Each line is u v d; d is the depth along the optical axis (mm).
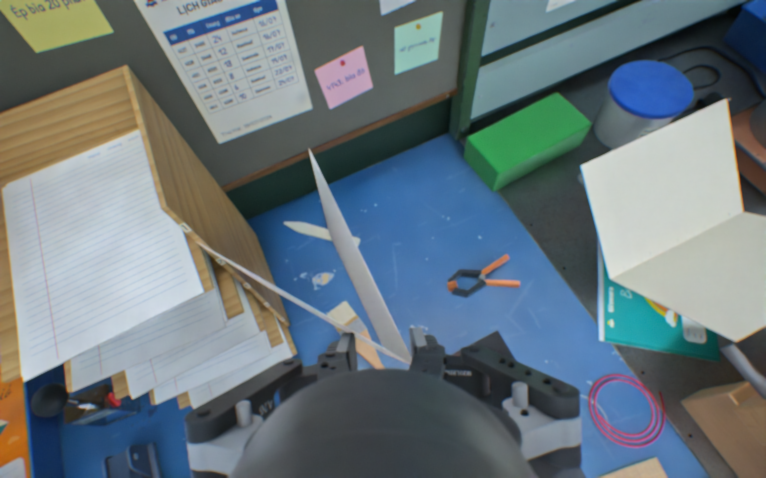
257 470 66
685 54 854
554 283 668
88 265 398
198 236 389
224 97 529
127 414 641
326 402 81
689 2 770
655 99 675
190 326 442
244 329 514
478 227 724
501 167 702
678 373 594
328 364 156
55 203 435
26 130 427
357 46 552
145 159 450
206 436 130
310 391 91
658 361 603
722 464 542
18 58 399
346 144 752
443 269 696
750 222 571
